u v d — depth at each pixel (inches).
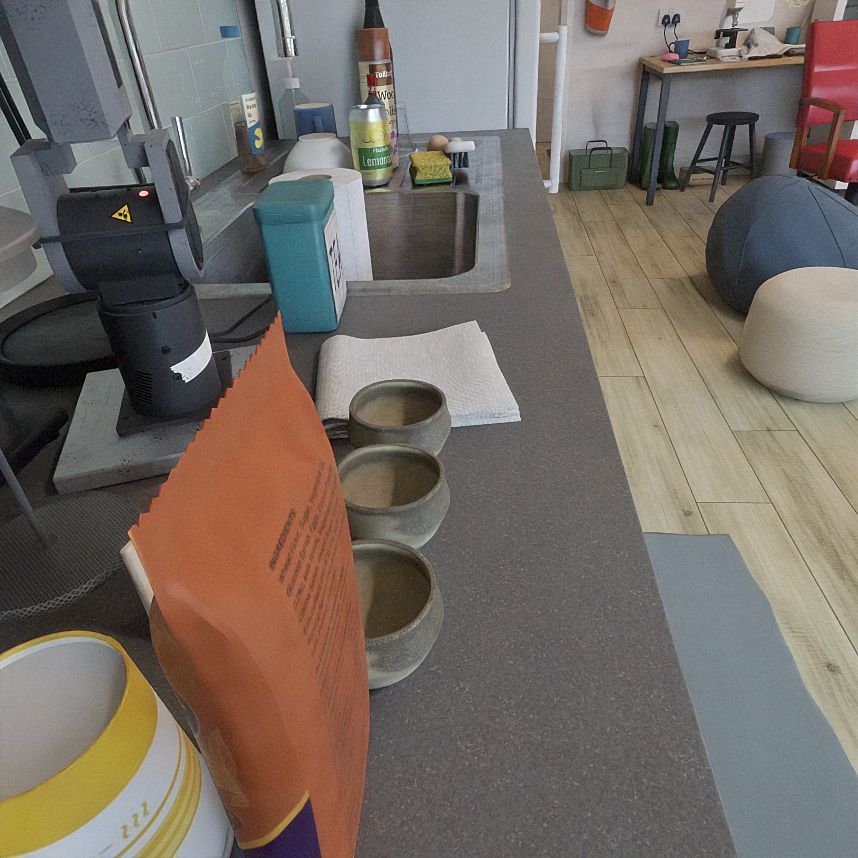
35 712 7.75
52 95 13.91
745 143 174.68
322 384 19.88
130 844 7.77
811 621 55.30
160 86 41.20
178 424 18.12
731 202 104.42
